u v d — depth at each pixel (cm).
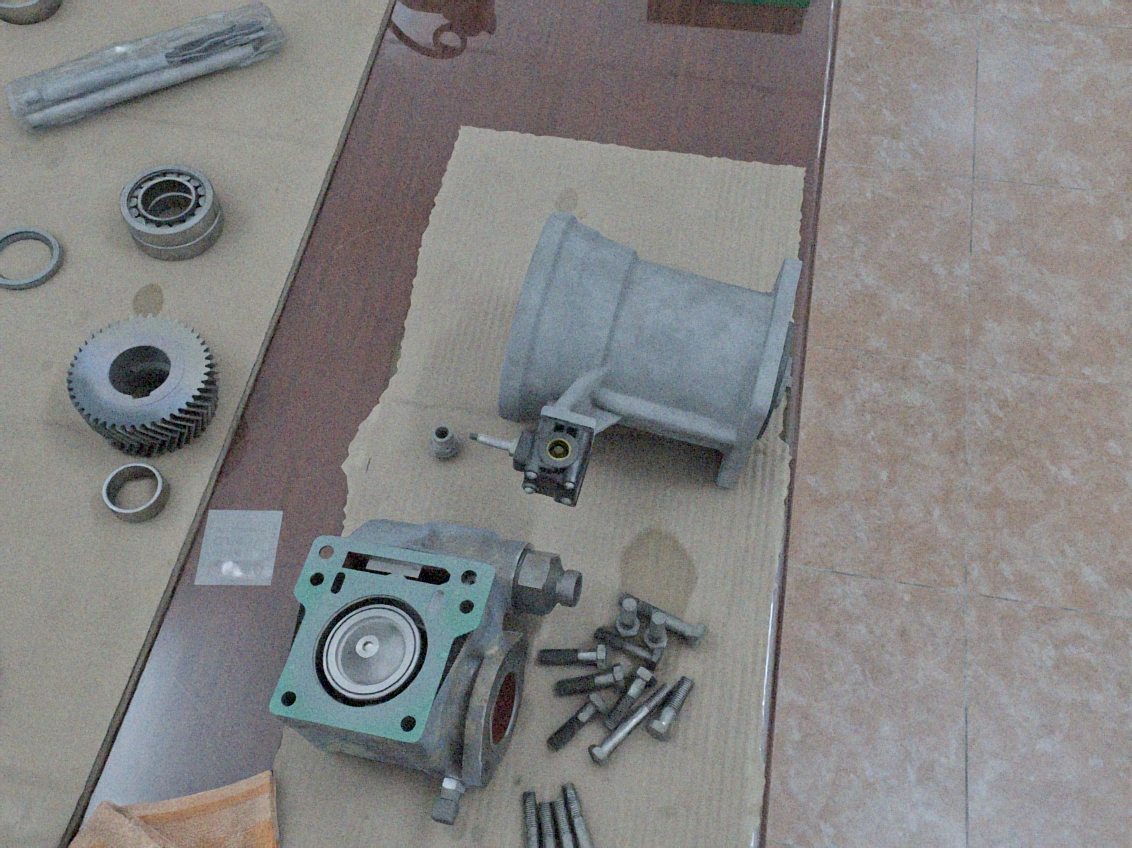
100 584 99.6
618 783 92.4
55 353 110.2
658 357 94.5
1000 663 174.3
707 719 94.7
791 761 167.6
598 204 119.5
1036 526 184.5
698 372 94.5
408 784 92.5
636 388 95.7
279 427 107.9
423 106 126.2
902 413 194.1
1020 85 227.5
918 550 182.6
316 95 125.3
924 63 230.5
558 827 90.1
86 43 128.5
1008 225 212.1
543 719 94.7
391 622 87.3
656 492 104.2
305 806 91.8
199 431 105.4
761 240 117.4
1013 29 234.3
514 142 123.4
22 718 94.4
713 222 118.4
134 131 122.8
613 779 92.5
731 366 94.2
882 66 230.3
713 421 95.9
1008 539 183.5
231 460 106.3
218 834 90.3
